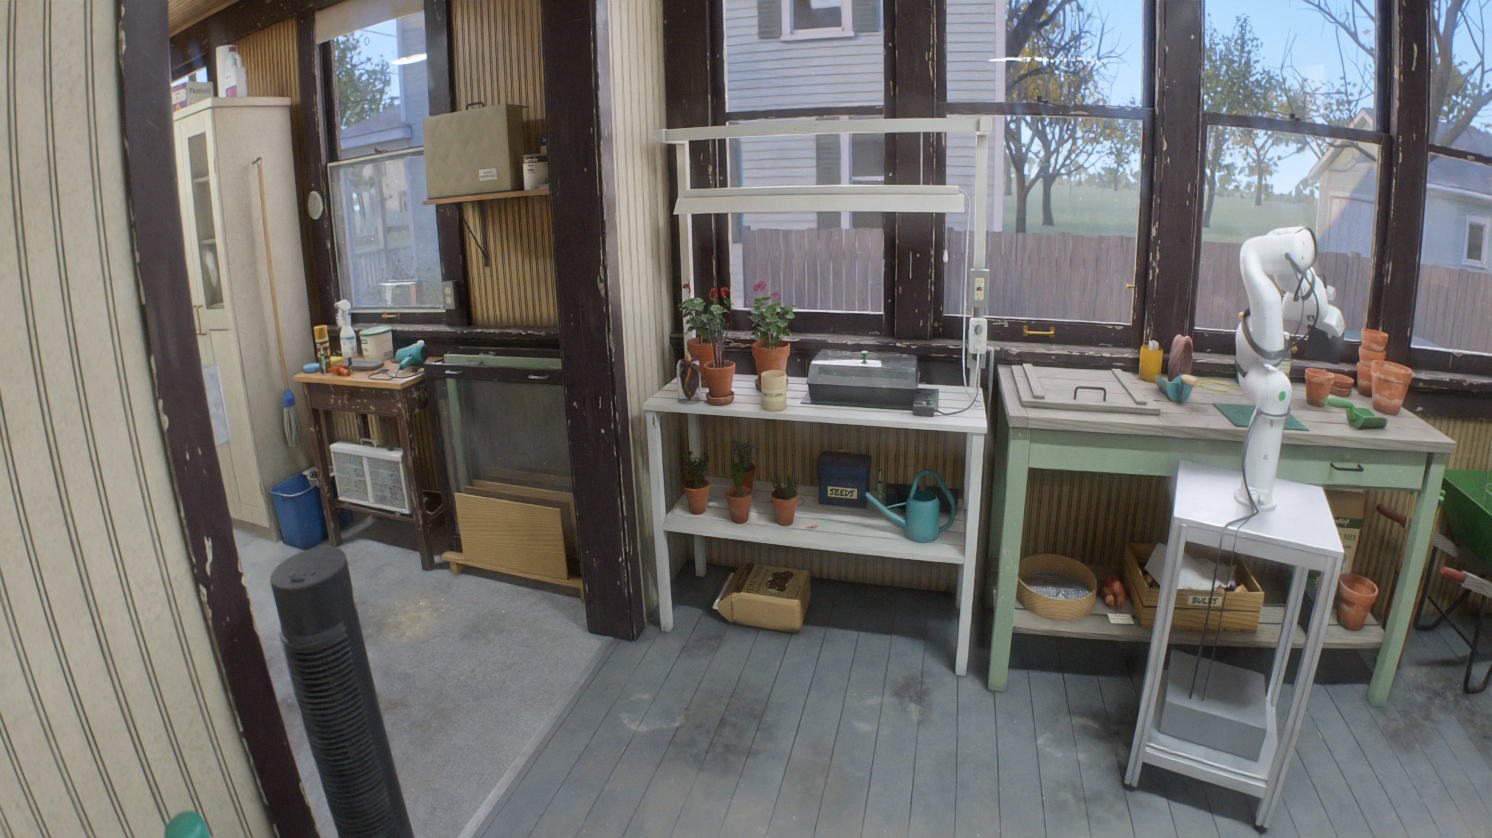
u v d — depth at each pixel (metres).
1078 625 2.233
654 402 2.493
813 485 2.946
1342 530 2.102
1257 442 1.585
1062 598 2.368
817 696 2.327
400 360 3.142
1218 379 2.312
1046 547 2.713
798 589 2.700
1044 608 2.285
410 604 2.851
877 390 2.364
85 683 0.721
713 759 2.071
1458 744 1.596
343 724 1.001
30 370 0.651
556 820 1.840
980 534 2.638
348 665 1.027
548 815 1.855
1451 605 2.085
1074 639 2.507
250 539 3.353
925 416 2.260
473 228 3.183
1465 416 2.036
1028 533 2.723
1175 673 1.866
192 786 0.895
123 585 0.798
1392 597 2.011
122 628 0.792
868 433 2.825
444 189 2.865
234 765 0.981
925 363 2.674
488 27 2.927
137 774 0.792
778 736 2.157
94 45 0.698
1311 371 2.035
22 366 0.638
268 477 3.277
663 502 2.591
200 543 0.928
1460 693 1.793
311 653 0.991
